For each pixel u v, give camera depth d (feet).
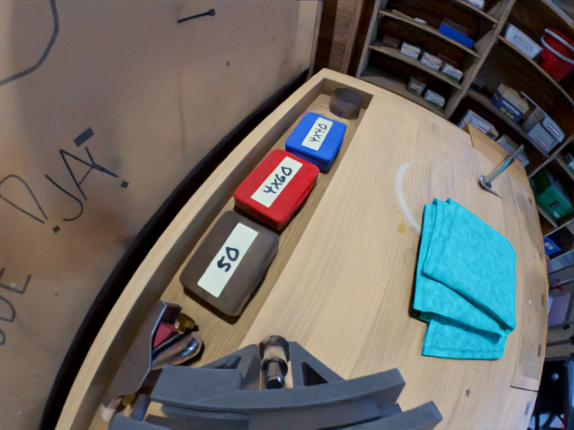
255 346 0.331
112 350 0.532
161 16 0.363
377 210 0.829
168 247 0.709
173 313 0.715
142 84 0.457
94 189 0.468
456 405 0.443
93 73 0.307
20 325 0.266
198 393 0.168
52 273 0.385
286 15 0.823
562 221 2.390
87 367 0.449
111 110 0.412
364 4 2.740
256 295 0.794
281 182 0.929
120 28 0.292
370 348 0.579
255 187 0.911
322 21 3.546
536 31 1.079
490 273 0.593
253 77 0.928
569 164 1.729
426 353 0.546
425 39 2.645
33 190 0.282
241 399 0.166
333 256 0.728
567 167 1.779
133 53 0.371
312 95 1.350
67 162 0.353
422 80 3.049
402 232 0.779
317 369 0.278
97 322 0.651
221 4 0.493
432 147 1.071
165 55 0.464
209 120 0.823
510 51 1.739
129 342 0.625
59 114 0.279
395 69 3.509
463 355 0.526
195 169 0.963
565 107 1.411
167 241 0.719
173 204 0.922
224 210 0.964
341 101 1.240
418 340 0.585
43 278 0.353
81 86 0.297
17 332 0.251
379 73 3.453
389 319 0.625
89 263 0.525
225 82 0.777
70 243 0.434
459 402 0.447
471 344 0.537
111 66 0.339
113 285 0.709
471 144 1.162
